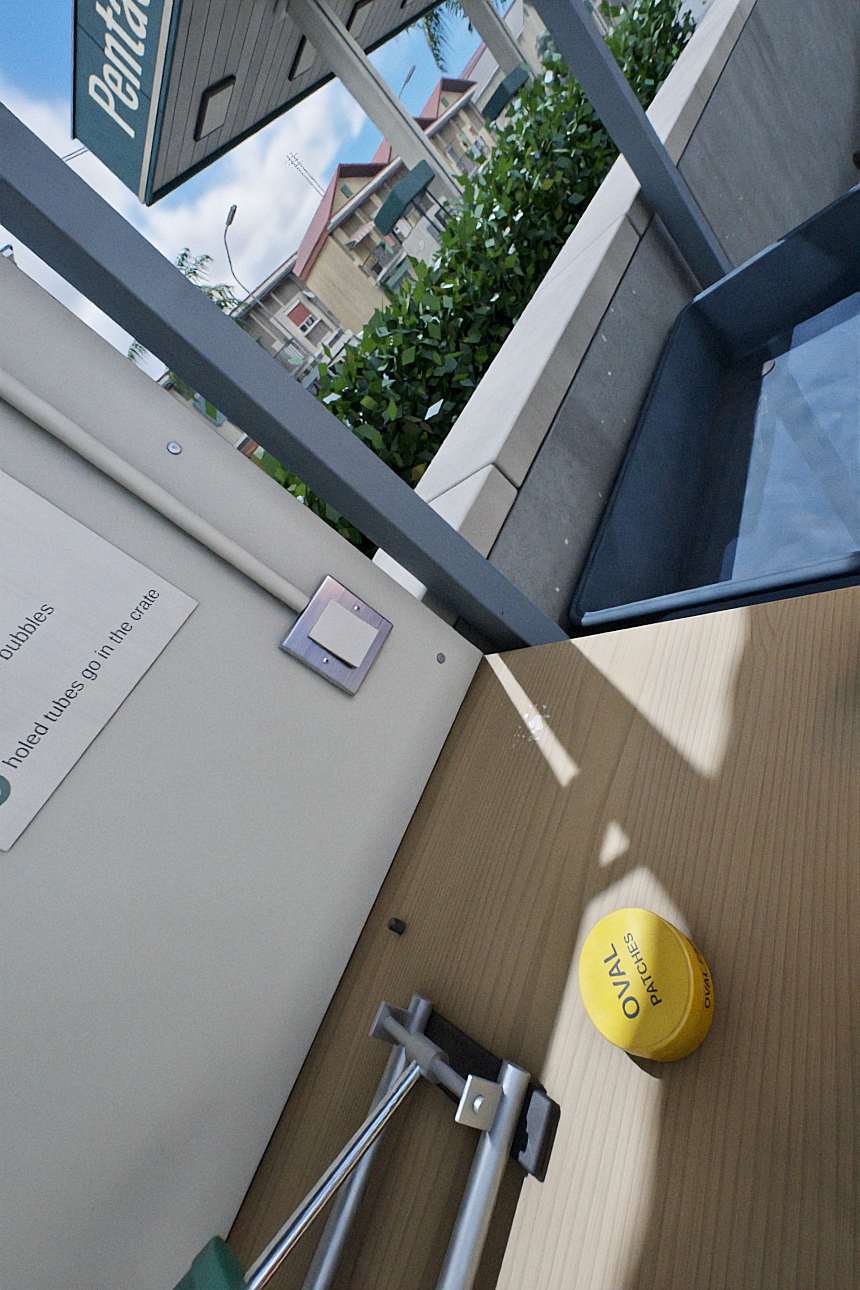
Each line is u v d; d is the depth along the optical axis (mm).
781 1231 193
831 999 220
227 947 407
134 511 416
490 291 1787
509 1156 275
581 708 435
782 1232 193
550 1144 264
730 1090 226
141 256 406
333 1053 411
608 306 953
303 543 496
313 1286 290
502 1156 263
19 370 386
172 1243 360
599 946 283
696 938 271
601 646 462
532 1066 294
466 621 603
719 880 279
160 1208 359
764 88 1730
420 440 1391
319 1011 440
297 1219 252
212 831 413
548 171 2051
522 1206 258
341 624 490
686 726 350
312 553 500
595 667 452
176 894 393
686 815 314
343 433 488
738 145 1491
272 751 450
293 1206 355
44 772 357
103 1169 345
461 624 632
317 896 453
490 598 565
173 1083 374
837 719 283
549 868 364
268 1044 413
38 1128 330
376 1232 303
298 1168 370
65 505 389
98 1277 336
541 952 331
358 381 1394
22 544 369
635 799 346
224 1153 385
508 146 2059
